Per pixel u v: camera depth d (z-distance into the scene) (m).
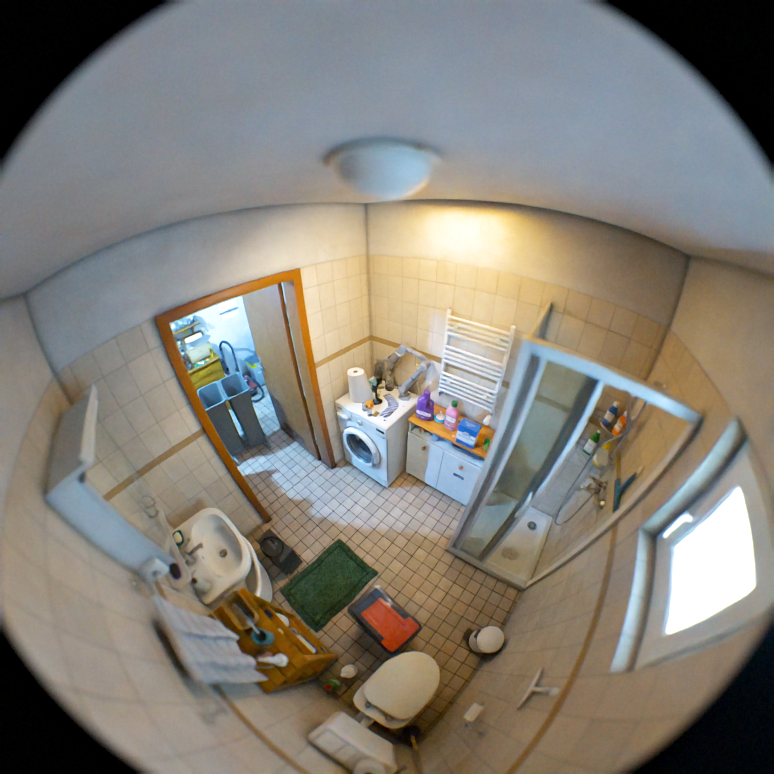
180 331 2.774
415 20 0.055
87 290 0.635
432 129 0.312
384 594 1.341
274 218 1.300
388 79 0.156
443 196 1.275
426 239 1.657
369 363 2.645
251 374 4.028
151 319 0.978
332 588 1.726
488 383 1.920
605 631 0.451
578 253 1.092
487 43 0.072
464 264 1.588
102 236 0.454
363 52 0.103
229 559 1.266
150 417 1.126
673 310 0.830
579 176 0.385
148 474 1.177
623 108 0.082
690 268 0.629
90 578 0.300
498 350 1.738
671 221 0.356
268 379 2.730
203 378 3.077
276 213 1.293
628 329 1.077
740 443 0.283
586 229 0.990
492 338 1.725
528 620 1.120
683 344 0.711
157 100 0.077
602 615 0.534
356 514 2.314
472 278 1.600
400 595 1.696
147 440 1.137
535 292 1.376
